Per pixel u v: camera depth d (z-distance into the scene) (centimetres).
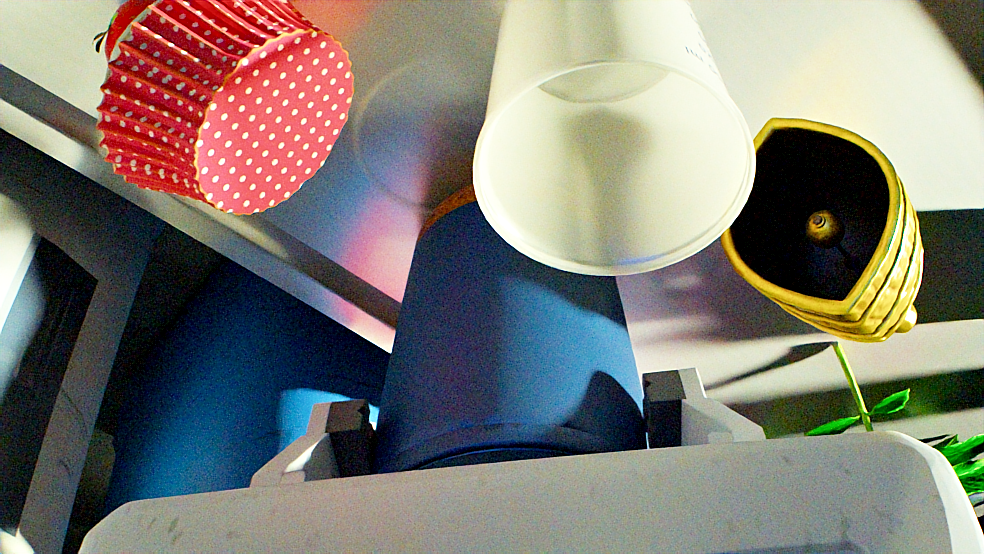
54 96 27.1
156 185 24.8
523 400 25.6
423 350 27.7
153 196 30.5
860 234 33.1
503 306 27.8
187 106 21.9
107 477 66.0
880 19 27.5
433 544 20.9
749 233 31.6
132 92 22.1
